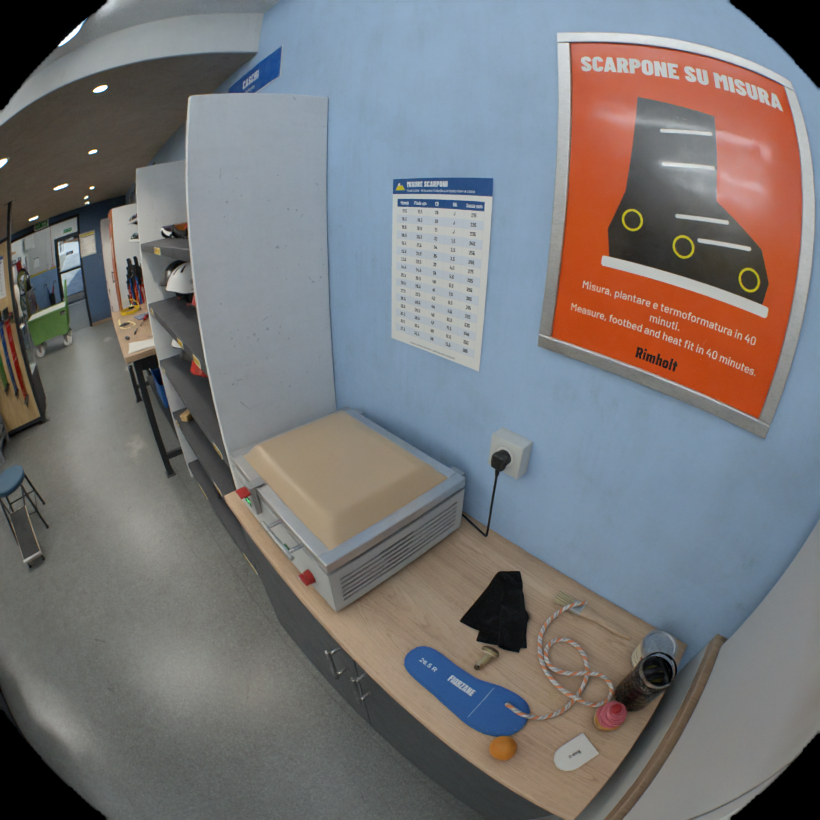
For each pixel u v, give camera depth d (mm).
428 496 894
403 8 623
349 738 1121
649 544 706
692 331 531
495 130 648
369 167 921
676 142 425
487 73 596
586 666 665
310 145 966
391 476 895
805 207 301
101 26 378
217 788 806
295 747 1056
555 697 617
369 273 1065
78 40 335
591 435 744
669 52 337
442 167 770
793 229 339
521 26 490
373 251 1023
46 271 7540
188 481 2360
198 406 1538
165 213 1685
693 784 216
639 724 525
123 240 3624
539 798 423
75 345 4883
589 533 815
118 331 2341
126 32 585
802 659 206
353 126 904
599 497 771
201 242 880
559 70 490
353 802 875
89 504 2029
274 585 1146
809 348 384
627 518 732
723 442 544
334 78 879
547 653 703
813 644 201
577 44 442
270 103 820
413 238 902
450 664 696
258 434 1236
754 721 215
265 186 936
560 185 598
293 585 857
